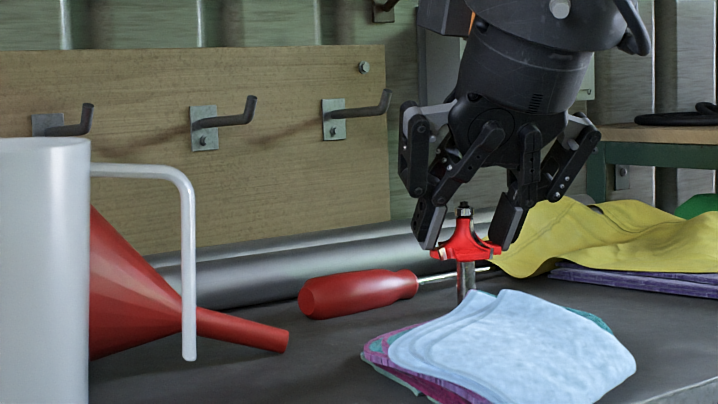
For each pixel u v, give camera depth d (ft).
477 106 2.144
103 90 2.606
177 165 2.741
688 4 4.039
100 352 1.895
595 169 3.712
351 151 3.069
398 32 3.217
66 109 2.554
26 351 1.768
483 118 2.166
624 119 3.868
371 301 2.401
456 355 1.627
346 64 3.035
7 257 2.496
